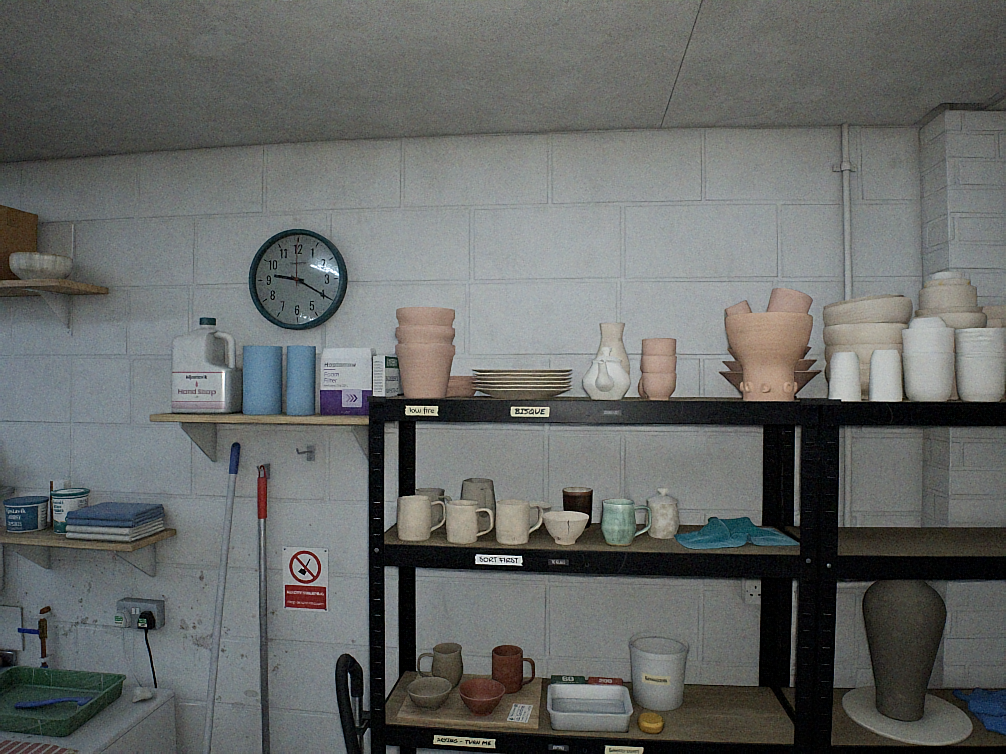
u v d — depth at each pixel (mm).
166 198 2075
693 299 1892
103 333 2098
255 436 2036
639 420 1458
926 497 1788
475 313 1961
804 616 1413
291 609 2016
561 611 1927
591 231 1925
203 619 2053
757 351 1428
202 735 2051
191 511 2058
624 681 1906
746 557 1430
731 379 1666
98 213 2103
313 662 2011
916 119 1777
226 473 2046
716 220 1885
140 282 2084
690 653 1885
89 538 1880
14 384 2135
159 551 2070
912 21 1276
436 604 1969
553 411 1479
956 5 1208
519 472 1945
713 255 1885
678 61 1488
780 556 1422
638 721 1498
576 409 1473
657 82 1600
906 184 1826
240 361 2043
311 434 2016
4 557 2137
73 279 2115
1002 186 1661
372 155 2000
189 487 2060
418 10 1283
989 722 1441
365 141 2003
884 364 1421
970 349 1413
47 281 1881
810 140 1857
